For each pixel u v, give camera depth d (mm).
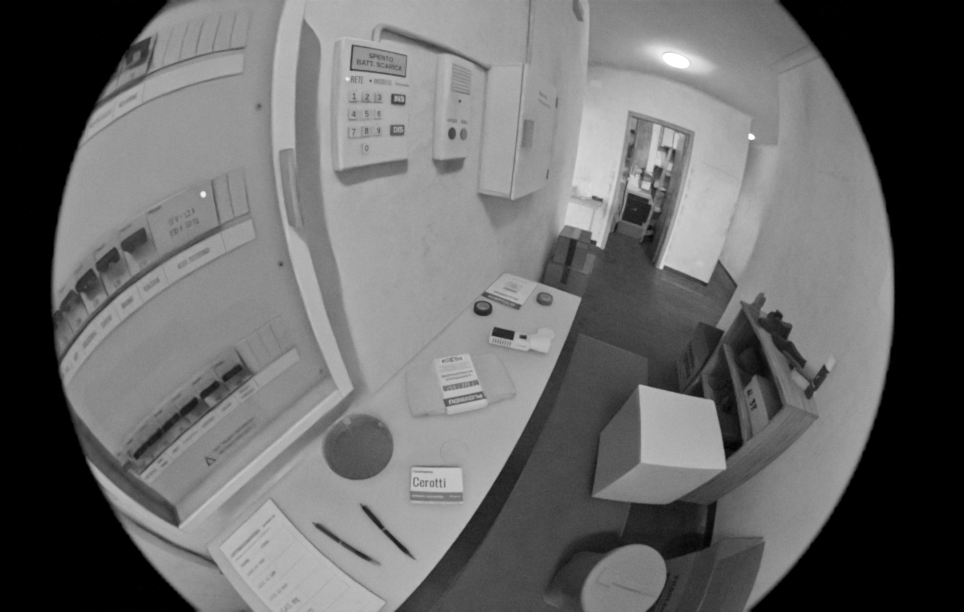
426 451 472
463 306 875
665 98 2247
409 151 434
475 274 874
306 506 318
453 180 587
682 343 1999
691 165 2505
